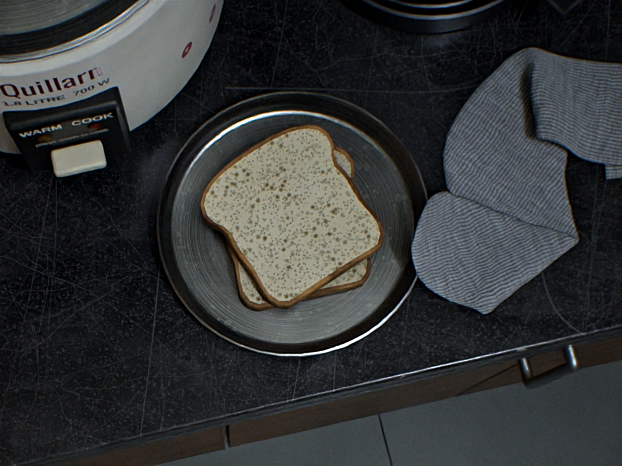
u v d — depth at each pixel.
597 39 0.749
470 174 0.737
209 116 0.752
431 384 1.146
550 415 1.550
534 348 0.725
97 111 0.641
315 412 1.170
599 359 1.344
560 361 1.232
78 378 0.731
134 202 0.746
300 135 0.719
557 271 0.729
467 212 0.730
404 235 0.734
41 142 0.667
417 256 0.708
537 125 0.725
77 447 0.724
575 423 1.547
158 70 0.661
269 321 0.729
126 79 0.641
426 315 0.728
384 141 0.737
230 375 0.727
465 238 0.729
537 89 0.726
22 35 0.580
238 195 0.715
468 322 0.726
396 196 0.738
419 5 0.742
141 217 0.744
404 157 0.730
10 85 0.603
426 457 1.548
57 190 0.749
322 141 0.718
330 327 0.727
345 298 0.729
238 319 0.730
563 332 0.723
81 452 0.730
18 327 0.737
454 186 0.736
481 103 0.743
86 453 0.746
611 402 1.550
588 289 0.726
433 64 0.751
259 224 0.712
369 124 0.736
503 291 0.716
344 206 0.711
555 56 0.743
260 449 1.558
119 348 0.732
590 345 1.102
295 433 1.559
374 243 0.707
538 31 0.751
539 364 1.206
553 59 0.741
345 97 0.750
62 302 0.738
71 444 0.725
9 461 0.725
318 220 0.711
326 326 0.727
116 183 0.748
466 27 0.753
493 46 0.751
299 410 1.095
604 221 0.732
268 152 0.718
